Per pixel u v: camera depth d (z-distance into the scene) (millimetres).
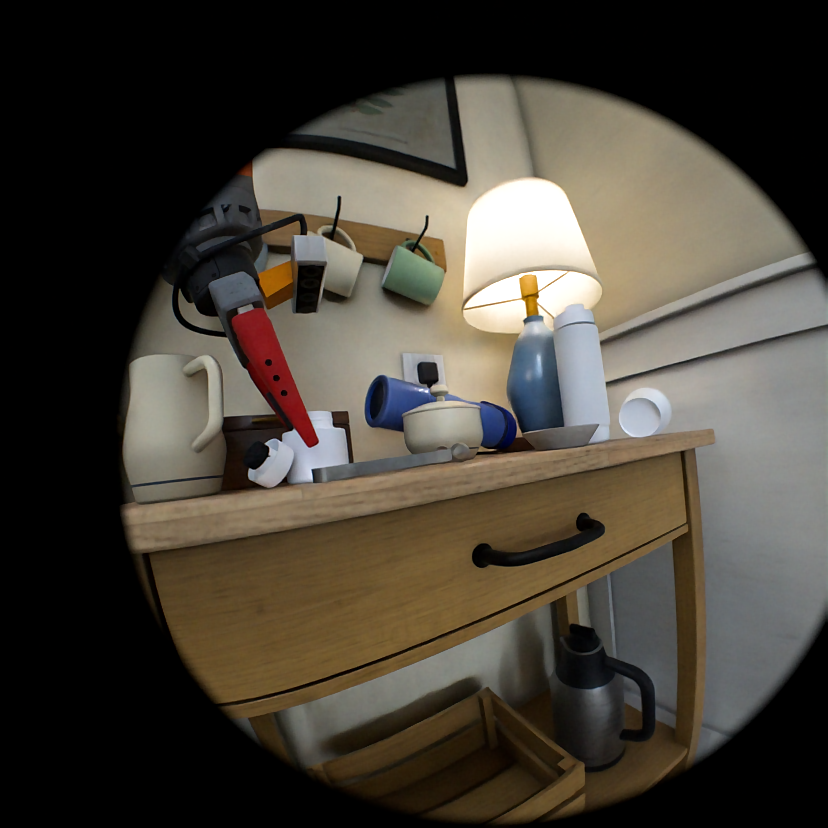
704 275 542
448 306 679
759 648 506
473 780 479
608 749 469
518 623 721
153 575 157
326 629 210
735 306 495
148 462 173
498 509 292
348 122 561
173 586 163
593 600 832
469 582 271
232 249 218
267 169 489
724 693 557
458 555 267
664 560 667
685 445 421
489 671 672
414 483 220
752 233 459
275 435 338
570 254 469
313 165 537
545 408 522
